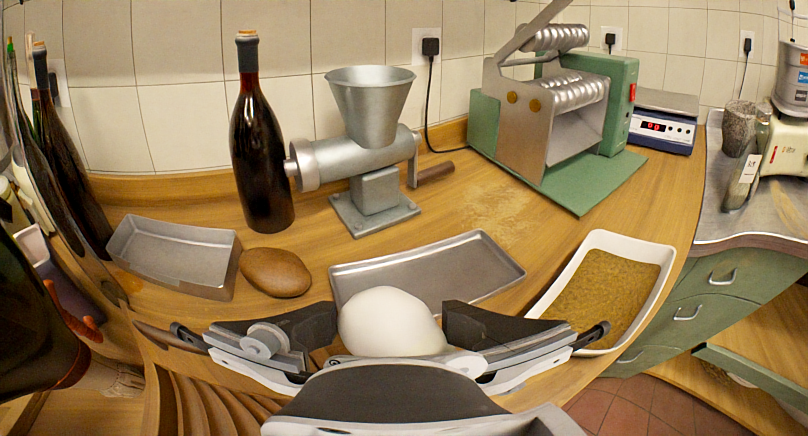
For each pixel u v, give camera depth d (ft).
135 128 1.046
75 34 0.831
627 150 1.577
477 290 0.766
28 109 0.484
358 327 0.313
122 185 0.918
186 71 1.210
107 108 0.953
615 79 1.545
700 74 1.729
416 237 1.127
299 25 1.532
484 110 1.886
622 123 1.519
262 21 1.419
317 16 1.585
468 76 2.293
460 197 1.440
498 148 1.744
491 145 1.797
